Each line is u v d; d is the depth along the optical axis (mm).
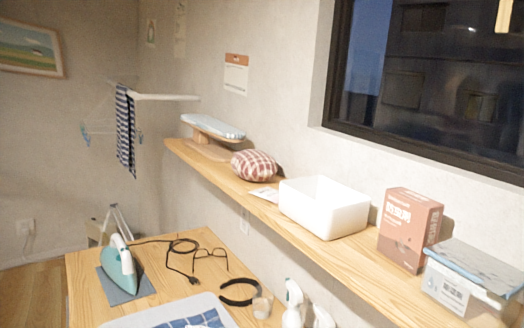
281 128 1133
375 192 836
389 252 694
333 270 652
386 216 695
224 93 1442
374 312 870
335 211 717
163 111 2144
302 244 724
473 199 649
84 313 1027
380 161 817
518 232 589
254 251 1344
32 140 2364
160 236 1542
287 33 1066
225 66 1413
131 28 2577
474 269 521
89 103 2518
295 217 801
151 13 2257
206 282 1267
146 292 1148
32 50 2257
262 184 1039
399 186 779
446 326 514
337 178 939
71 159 2530
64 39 2333
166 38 2013
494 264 542
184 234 1591
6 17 2181
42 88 2327
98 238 2495
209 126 1232
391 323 829
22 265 2527
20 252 2509
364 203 779
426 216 616
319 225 735
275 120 1157
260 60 1201
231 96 1395
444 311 550
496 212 617
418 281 629
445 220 697
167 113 2080
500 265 541
